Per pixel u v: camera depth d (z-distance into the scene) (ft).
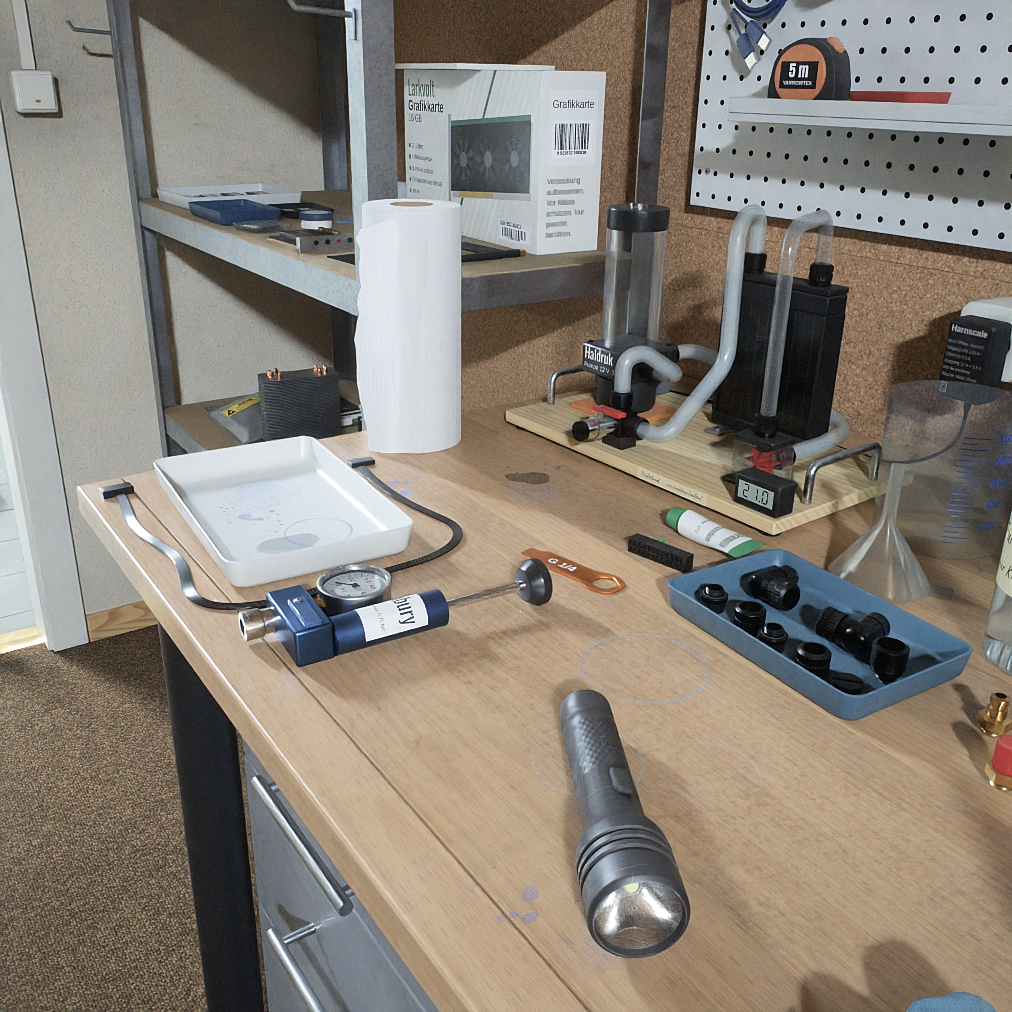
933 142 3.069
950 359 2.952
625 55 4.180
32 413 6.101
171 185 6.163
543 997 1.353
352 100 3.340
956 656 2.038
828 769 1.811
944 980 1.391
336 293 3.771
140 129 5.652
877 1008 1.347
